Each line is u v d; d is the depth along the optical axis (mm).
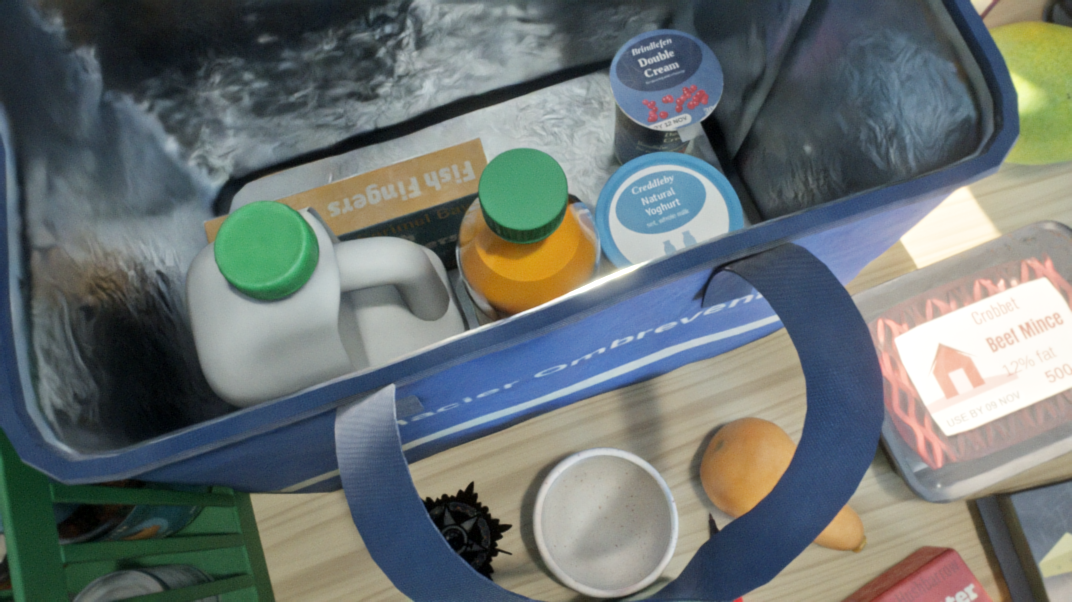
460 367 306
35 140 339
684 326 411
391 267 359
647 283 279
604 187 471
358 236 465
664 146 534
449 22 512
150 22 422
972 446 501
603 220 466
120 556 356
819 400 252
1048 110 509
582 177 596
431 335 442
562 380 426
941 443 499
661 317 365
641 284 279
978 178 299
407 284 377
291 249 308
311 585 521
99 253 362
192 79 475
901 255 578
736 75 533
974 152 309
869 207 291
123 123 460
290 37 467
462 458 542
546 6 529
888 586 483
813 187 485
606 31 581
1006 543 505
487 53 557
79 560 325
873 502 530
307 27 465
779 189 532
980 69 311
